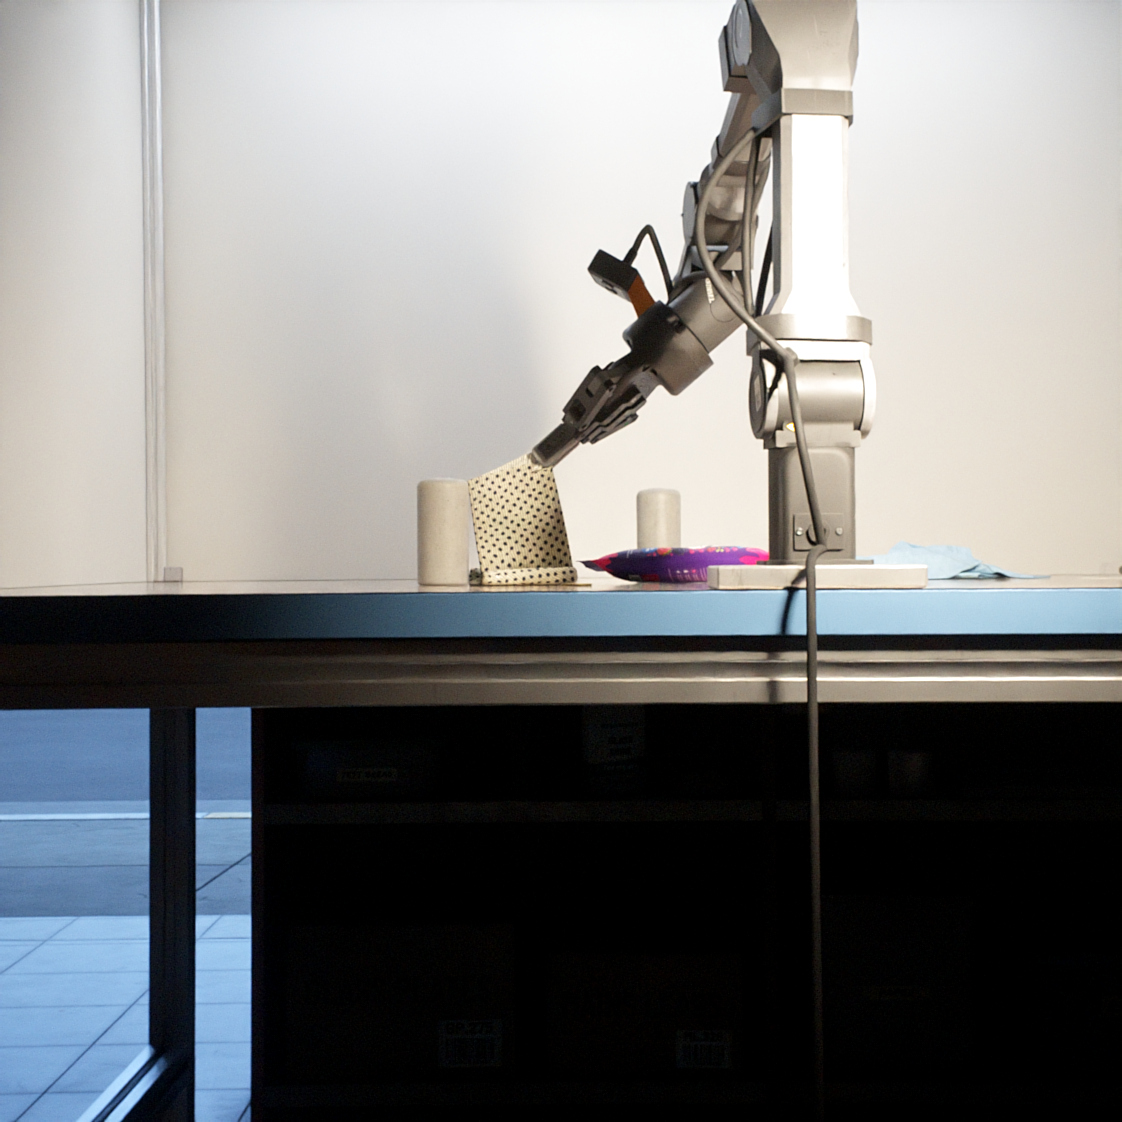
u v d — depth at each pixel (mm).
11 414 2060
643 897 3311
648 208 2659
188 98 2672
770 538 1609
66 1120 3169
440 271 2664
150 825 2609
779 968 3309
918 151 2653
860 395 1592
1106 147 2648
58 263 2242
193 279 2670
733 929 3077
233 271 2669
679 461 2656
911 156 2653
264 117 2670
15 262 2081
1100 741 3198
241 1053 3568
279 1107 2925
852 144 2655
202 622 1539
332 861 3316
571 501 2658
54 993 4094
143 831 6527
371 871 3315
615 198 2660
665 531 2240
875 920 2921
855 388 1592
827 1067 2924
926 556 2210
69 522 2274
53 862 5883
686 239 1921
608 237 2660
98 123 2429
